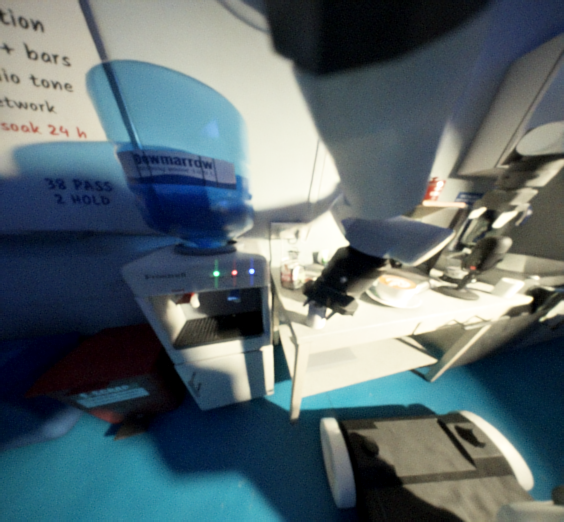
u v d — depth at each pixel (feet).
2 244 1.669
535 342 3.398
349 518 1.479
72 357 1.716
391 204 0.412
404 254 0.581
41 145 1.368
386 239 0.614
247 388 2.116
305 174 1.997
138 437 1.977
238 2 1.259
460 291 1.686
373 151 0.280
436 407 2.351
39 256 1.794
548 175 1.234
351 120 0.238
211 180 0.958
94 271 2.003
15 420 1.601
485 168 2.171
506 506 0.843
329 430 1.719
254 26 1.336
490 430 1.725
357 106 0.219
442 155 2.283
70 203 1.597
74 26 1.130
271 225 2.113
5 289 1.880
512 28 1.736
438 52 0.172
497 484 1.422
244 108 1.571
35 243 1.728
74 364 1.639
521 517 0.753
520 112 1.861
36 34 1.113
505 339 2.594
